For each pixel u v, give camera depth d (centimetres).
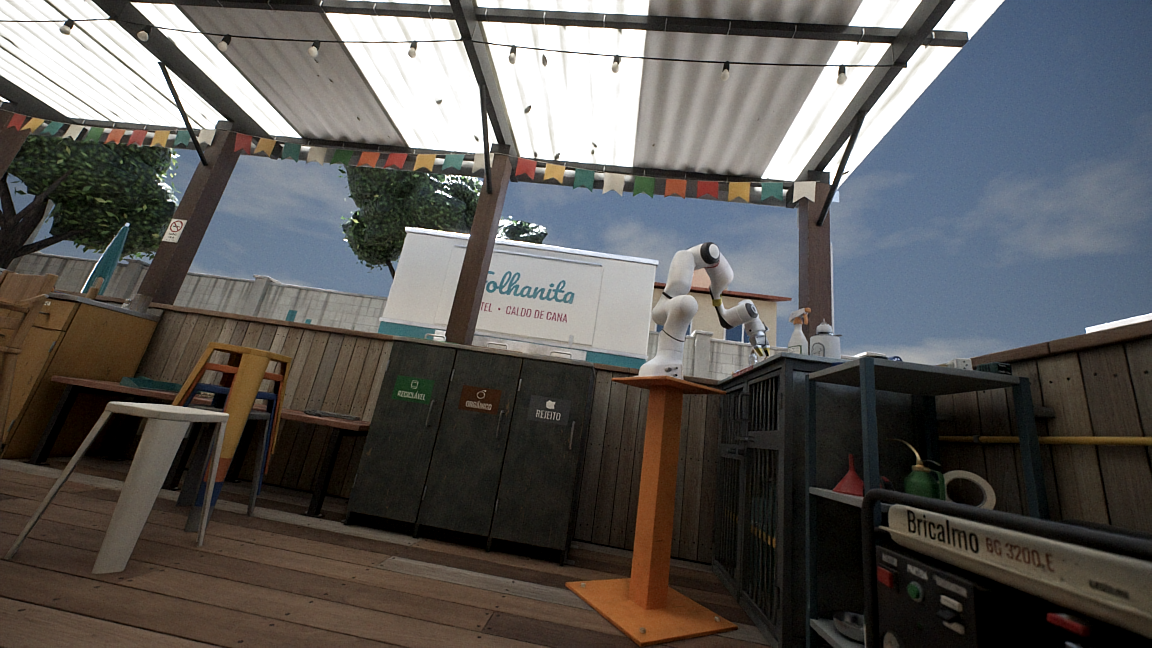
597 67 248.0
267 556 139.8
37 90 348.1
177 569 120.9
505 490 184.1
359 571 139.1
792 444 140.0
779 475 141.2
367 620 109.1
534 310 473.7
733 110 263.9
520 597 138.2
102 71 315.0
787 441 140.4
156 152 893.4
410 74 274.7
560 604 137.9
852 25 205.0
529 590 145.0
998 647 64.2
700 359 780.1
